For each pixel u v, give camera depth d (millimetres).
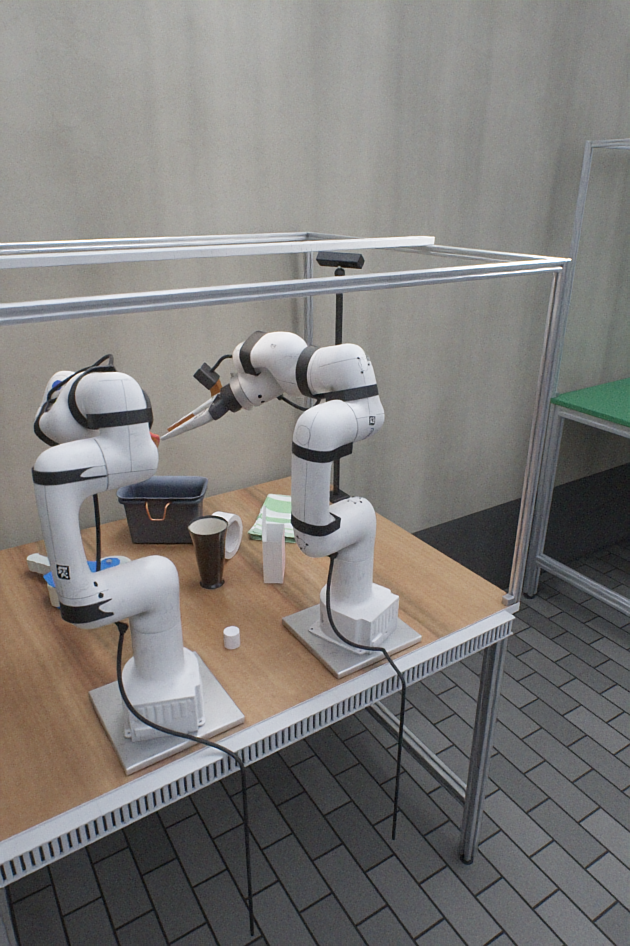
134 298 761
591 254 2506
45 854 921
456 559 2701
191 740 1058
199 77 1561
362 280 927
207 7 1519
